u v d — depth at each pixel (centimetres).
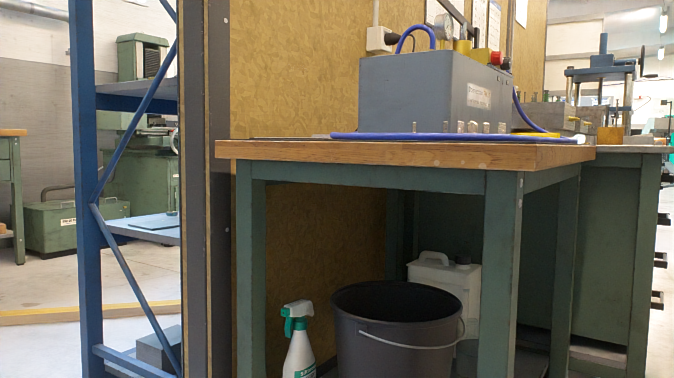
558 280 128.6
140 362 129.7
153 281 269.7
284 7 116.9
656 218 125.3
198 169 102.2
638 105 1163.0
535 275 147.5
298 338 104.1
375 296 114.5
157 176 355.6
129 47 387.5
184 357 109.9
